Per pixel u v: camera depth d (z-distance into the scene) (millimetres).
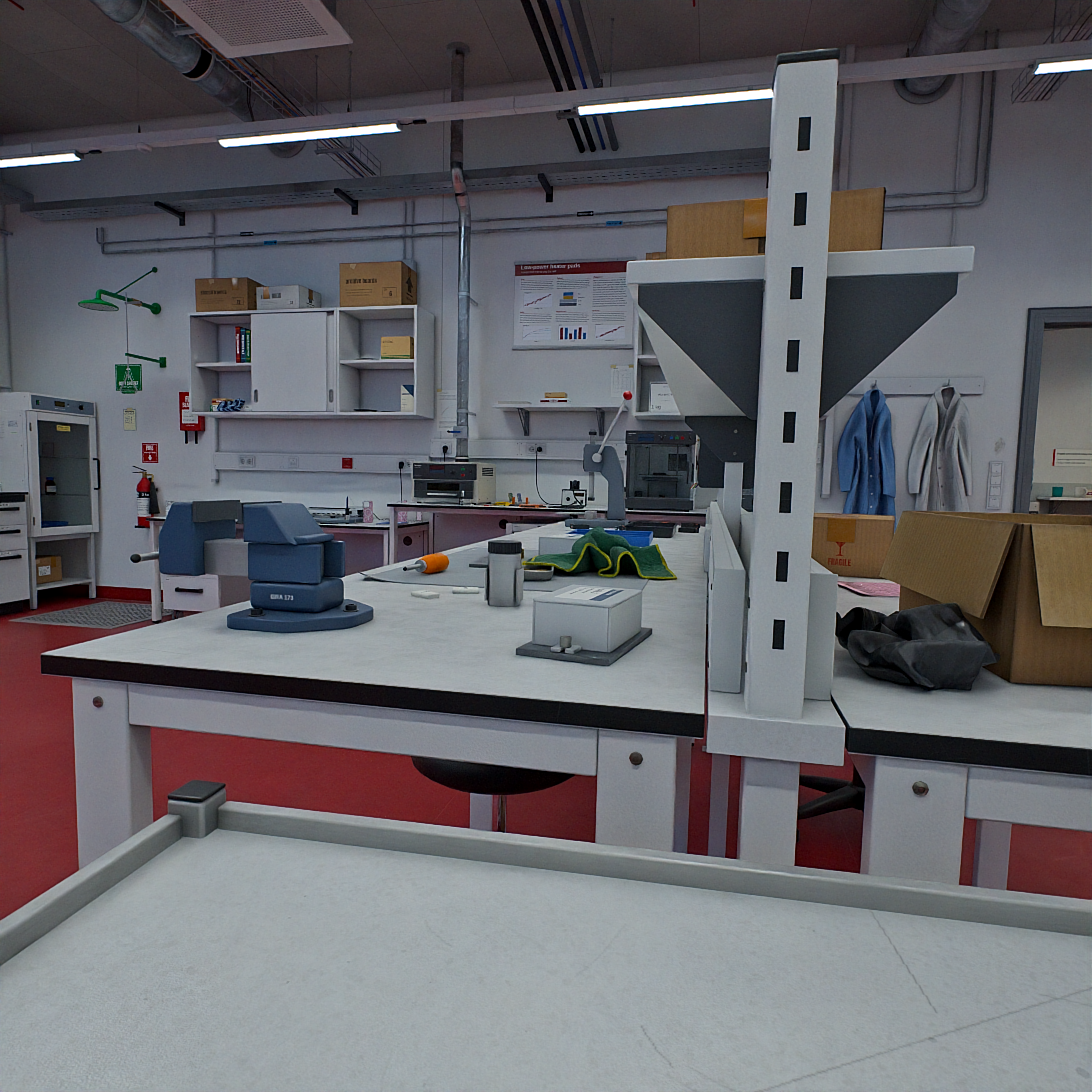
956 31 3798
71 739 2867
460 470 4636
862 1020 298
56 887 355
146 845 405
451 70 4591
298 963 325
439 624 836
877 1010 304
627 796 555
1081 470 6532
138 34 3981
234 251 5536
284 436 5568
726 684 587
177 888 381
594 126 4871
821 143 494
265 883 388
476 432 5226
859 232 634
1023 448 4449
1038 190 4331
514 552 957
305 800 2376
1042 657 628
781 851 538
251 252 5505
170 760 2680
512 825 2236
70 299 5896
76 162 5780
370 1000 303
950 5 3651
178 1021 289
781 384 512
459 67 4567
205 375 5480
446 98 5078
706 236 671
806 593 520
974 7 3607
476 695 572
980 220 4411
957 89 4382
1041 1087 266
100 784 665
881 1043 286
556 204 4969
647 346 4886
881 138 4495
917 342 4542
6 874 1904
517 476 5185
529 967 326
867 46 4471
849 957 337
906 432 4598
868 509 4607
